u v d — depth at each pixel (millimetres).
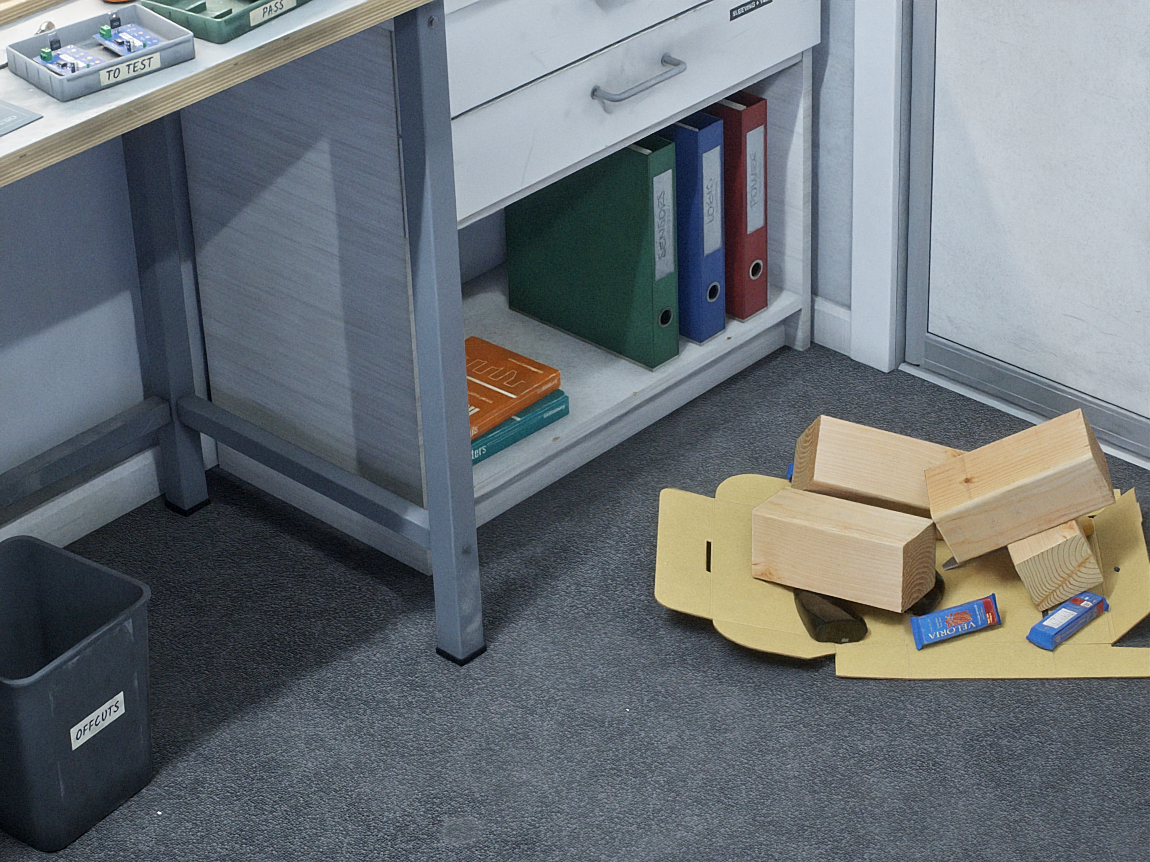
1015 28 3509
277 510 3616
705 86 3531
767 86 3762
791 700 3225
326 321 3409
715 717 3203
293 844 3031
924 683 3242
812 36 3665
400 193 3205
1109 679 3233
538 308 3828
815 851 2990
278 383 3536
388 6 2799
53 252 3399
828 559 3318
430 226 3013
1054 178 3564
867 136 3707
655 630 3356
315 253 3368
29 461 3413
